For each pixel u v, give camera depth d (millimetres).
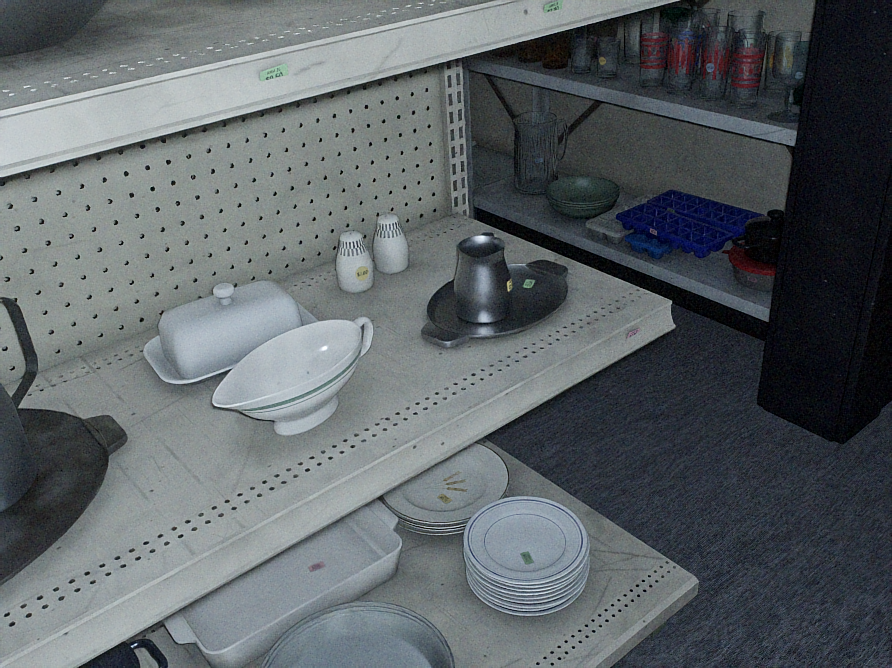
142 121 564
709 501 1580
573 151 2665
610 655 1117
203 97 586
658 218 2201
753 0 2041
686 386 1892
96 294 1019
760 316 1960
